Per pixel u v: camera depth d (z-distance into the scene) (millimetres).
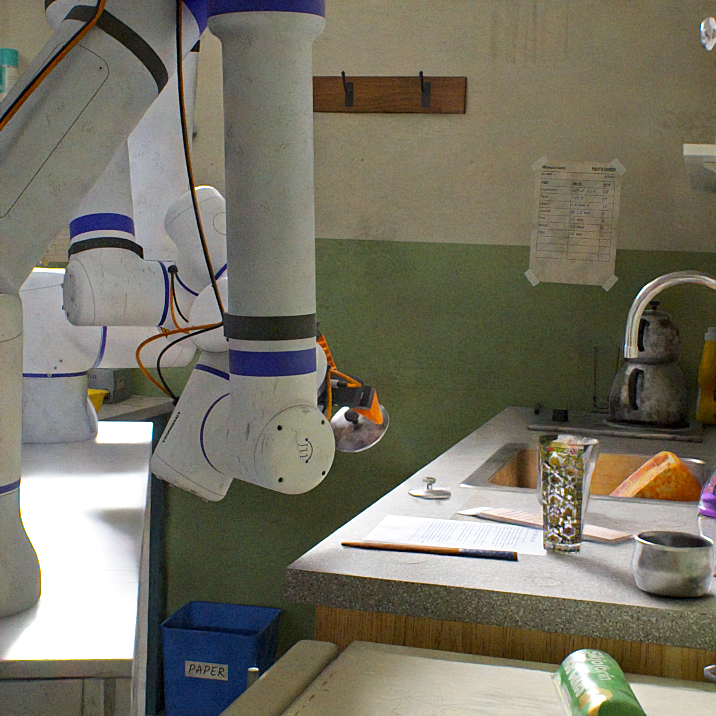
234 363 1415
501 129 3205
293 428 1397
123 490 1764
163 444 1532
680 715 1250
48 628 1128
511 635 1454
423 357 3301
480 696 1282
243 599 3482
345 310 3346
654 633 1411
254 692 1280
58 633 1115
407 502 1945
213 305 1533
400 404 3326
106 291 1895
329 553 1601
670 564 1436
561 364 3209
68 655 1058
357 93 3275
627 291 3154
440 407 3299
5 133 1347
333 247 3342
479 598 1460
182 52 1450
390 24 3259
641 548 1463
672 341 2810
